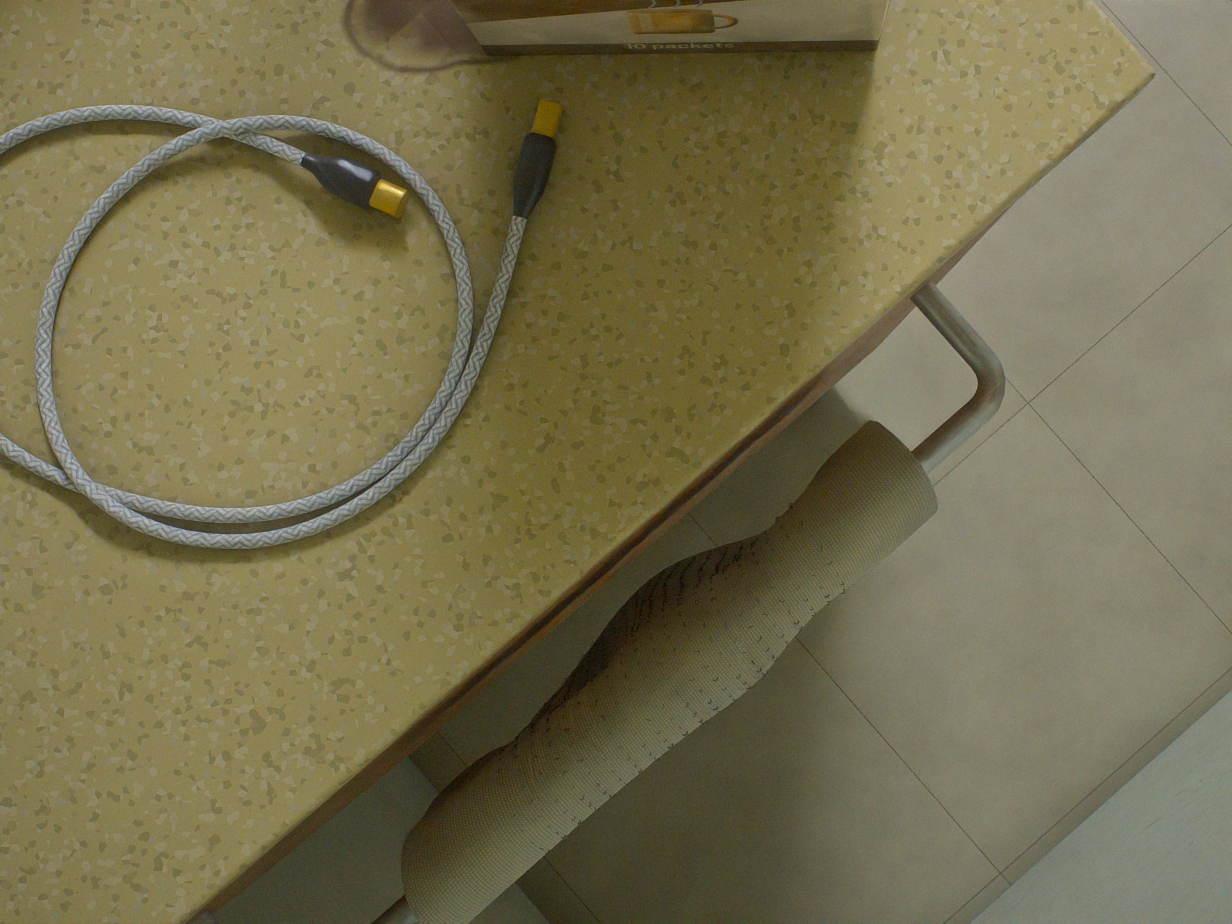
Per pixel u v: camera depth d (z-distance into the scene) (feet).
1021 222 4.841
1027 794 4.737
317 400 1.827
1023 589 4.774
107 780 1.802
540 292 1.833
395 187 1.806
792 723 4.753
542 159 1.806
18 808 1.800
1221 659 4.758
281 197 1.841
